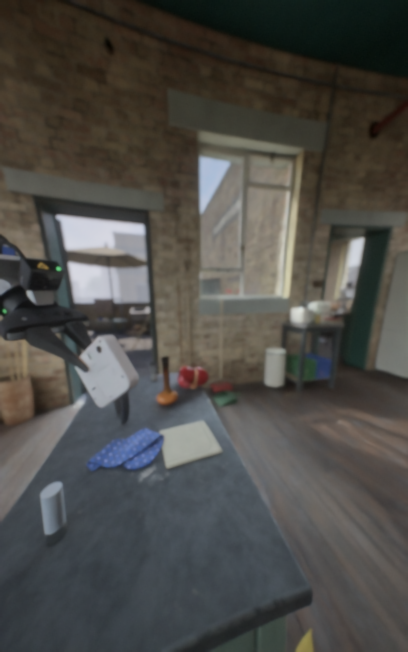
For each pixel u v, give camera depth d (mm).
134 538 372
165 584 318
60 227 2349
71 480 487
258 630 348
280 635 355
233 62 2113
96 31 1866
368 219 2815
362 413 2146
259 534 375
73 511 421
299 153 2502
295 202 2577
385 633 826
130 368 279
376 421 2019
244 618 291
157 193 2147
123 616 293
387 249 2993
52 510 361
